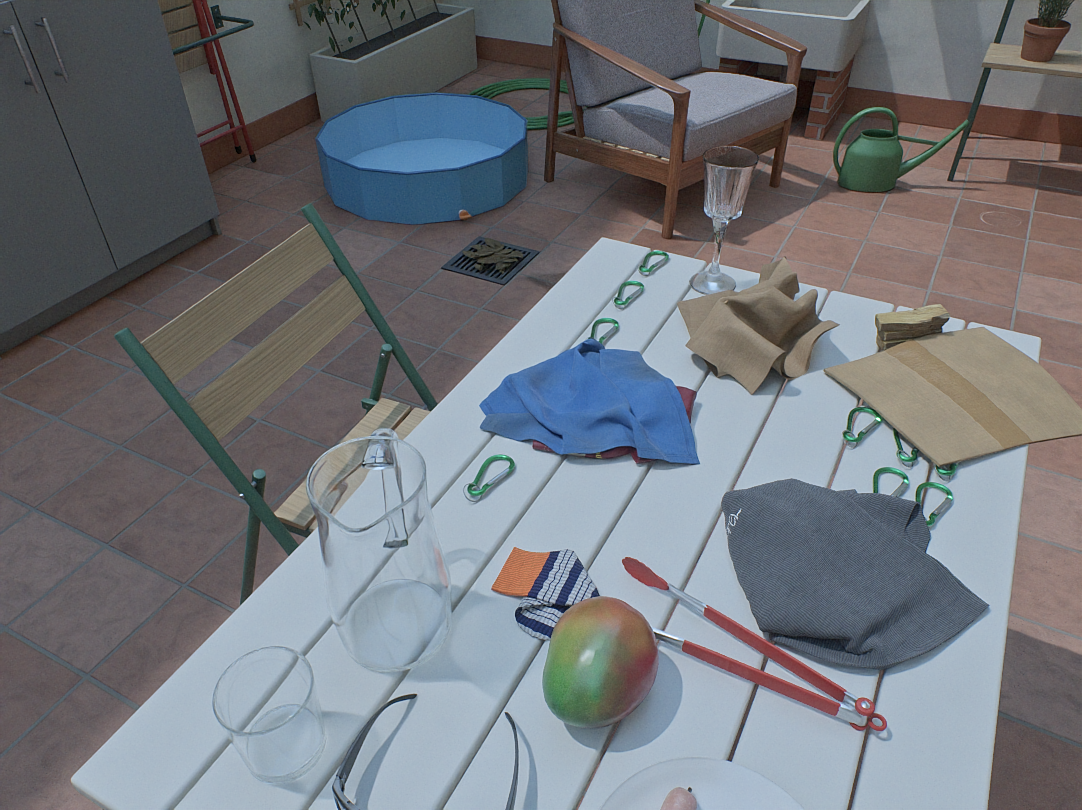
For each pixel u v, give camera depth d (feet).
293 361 4.336
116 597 5.771
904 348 3.761
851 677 2.533
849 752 2.350
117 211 8.558
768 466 3.256
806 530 2.810
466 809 2.245
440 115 11.912
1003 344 3.827
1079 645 5.337
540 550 2.944
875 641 2.566
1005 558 2.881
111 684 5.245
